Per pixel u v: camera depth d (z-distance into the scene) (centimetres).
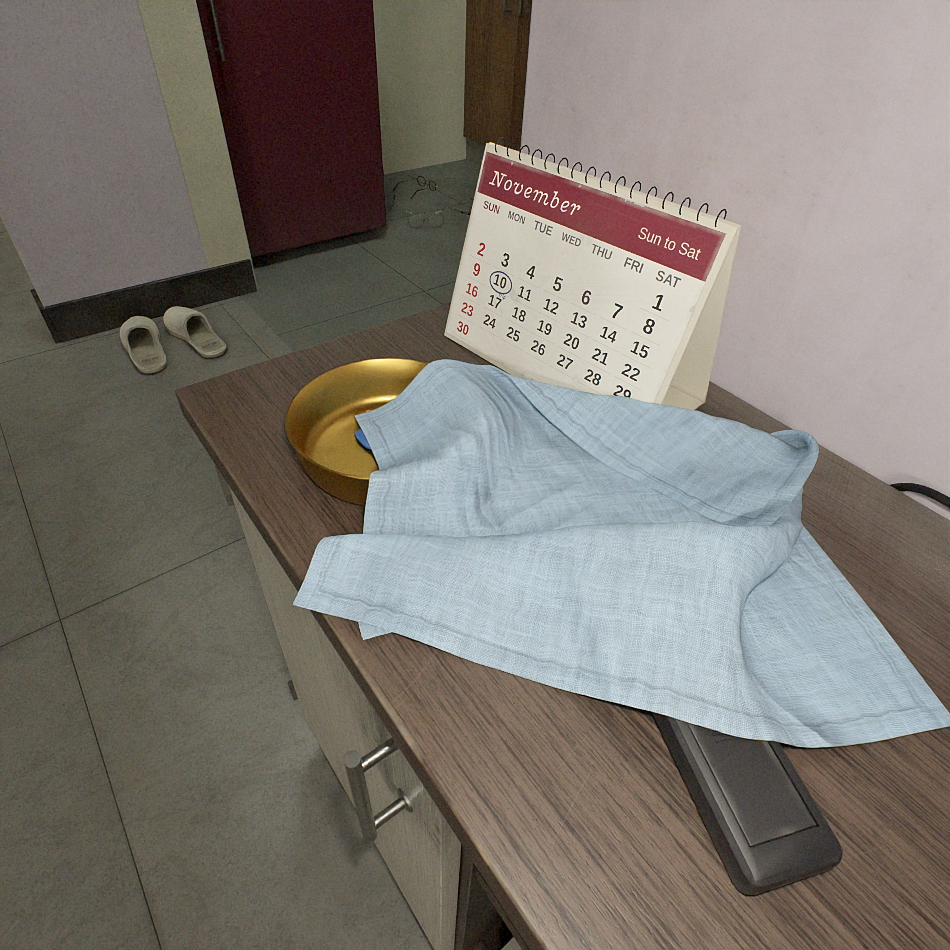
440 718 28.4
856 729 28.5
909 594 34.6
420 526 35.9
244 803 82.3
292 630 57.1
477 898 51.1
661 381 40.3
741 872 23.0
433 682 29.7
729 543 30.4
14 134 135.0
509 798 26.0
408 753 28.3
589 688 28.9
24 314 172.9
